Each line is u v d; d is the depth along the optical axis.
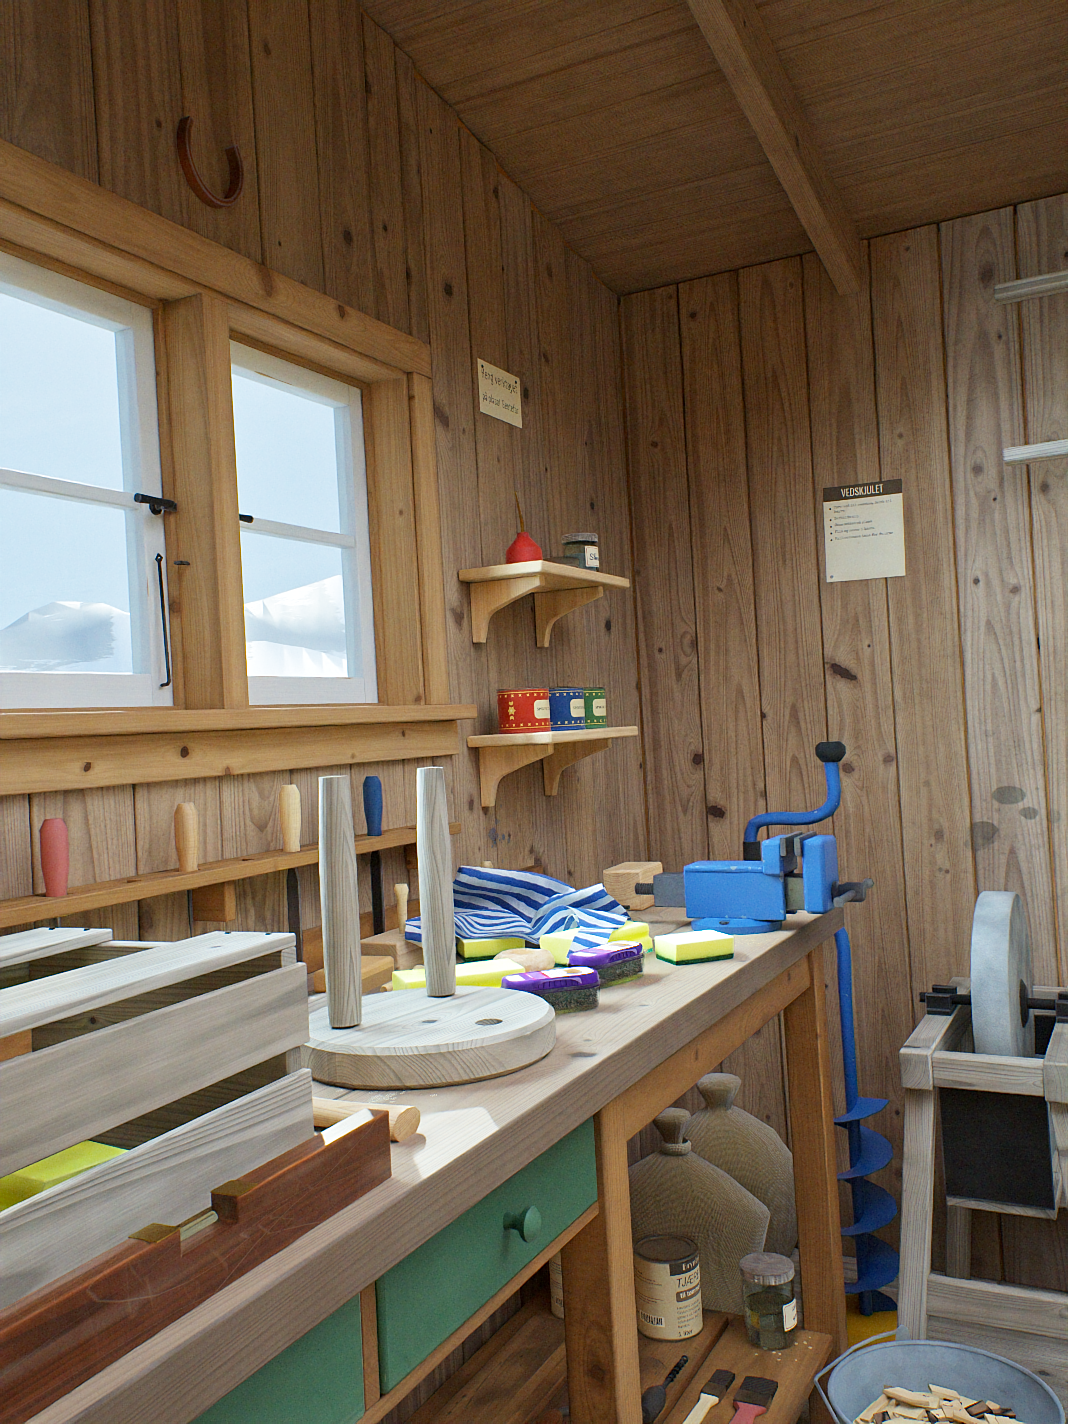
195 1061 0.851
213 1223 0.776
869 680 2.707
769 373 2.802
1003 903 2.208
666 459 2.919
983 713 2.602
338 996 1.233
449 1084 1.155
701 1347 2.036
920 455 2.654
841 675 2.734
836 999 2.748
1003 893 2.261
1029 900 2.566
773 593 2.803
